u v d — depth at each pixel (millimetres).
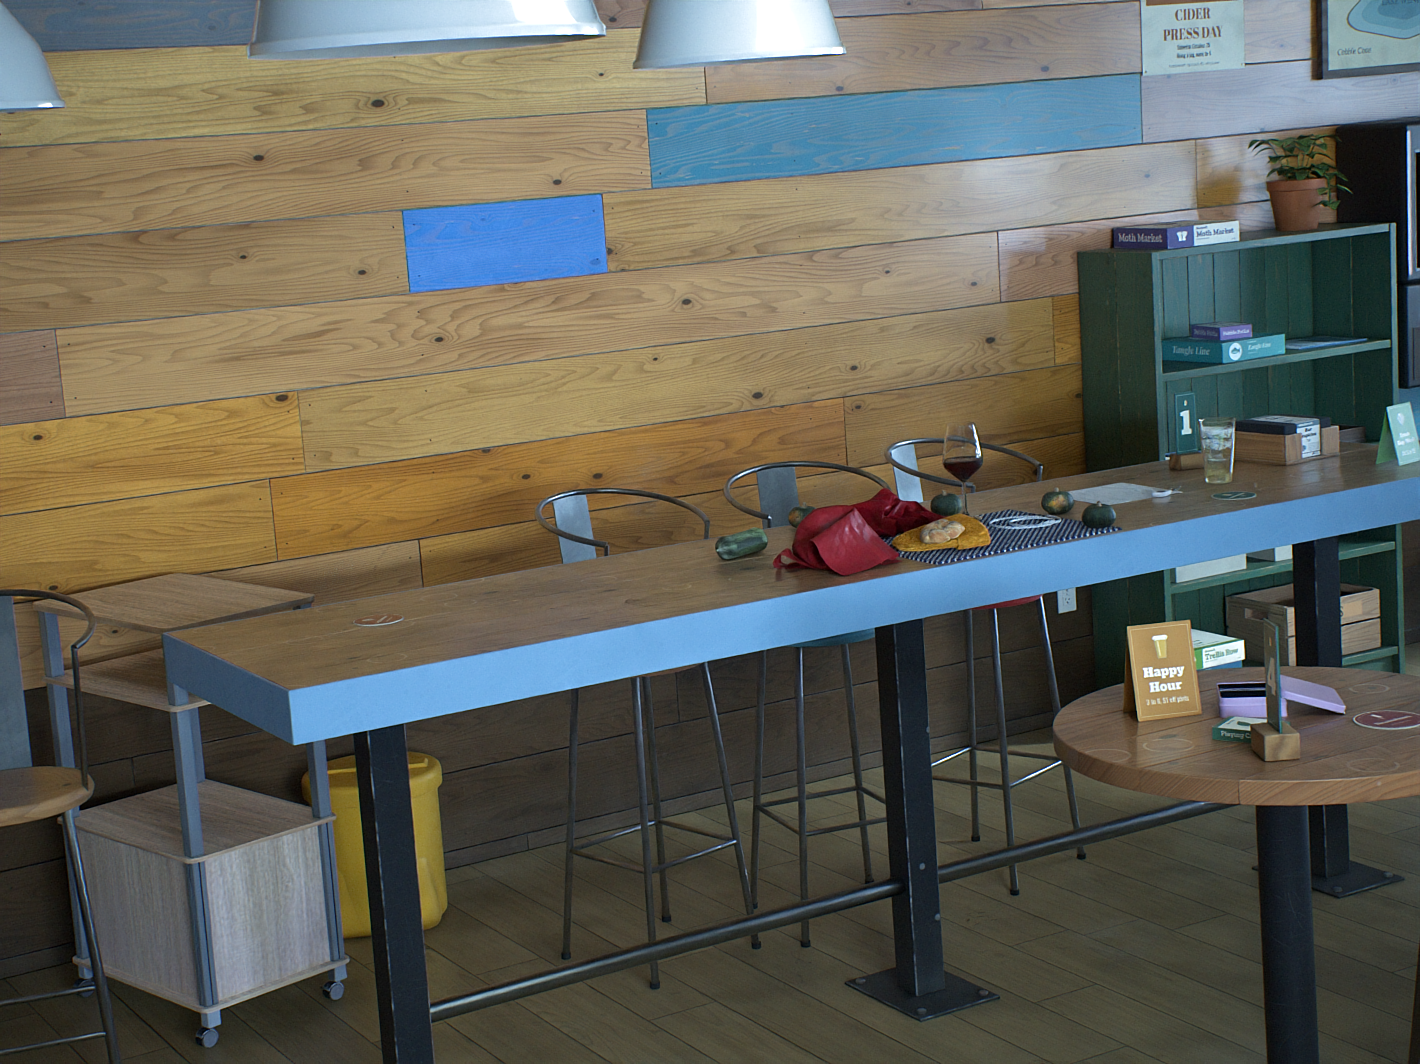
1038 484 5861
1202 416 7799
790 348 6977
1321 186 7611
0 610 4985
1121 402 7391
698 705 6945
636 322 6706
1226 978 5405
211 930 5397
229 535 6162
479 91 6388
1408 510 5574
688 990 5547
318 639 4627
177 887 5445
